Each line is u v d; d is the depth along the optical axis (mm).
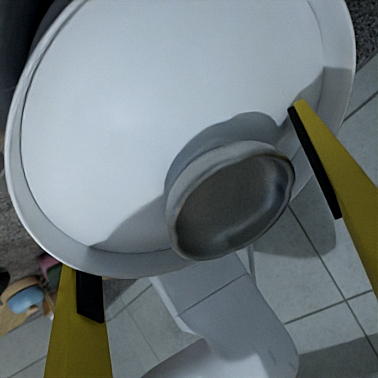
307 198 509
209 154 81
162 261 144
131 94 79
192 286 313
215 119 87
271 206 103
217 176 91
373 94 391
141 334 1050
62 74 75
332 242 512
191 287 313
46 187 97
